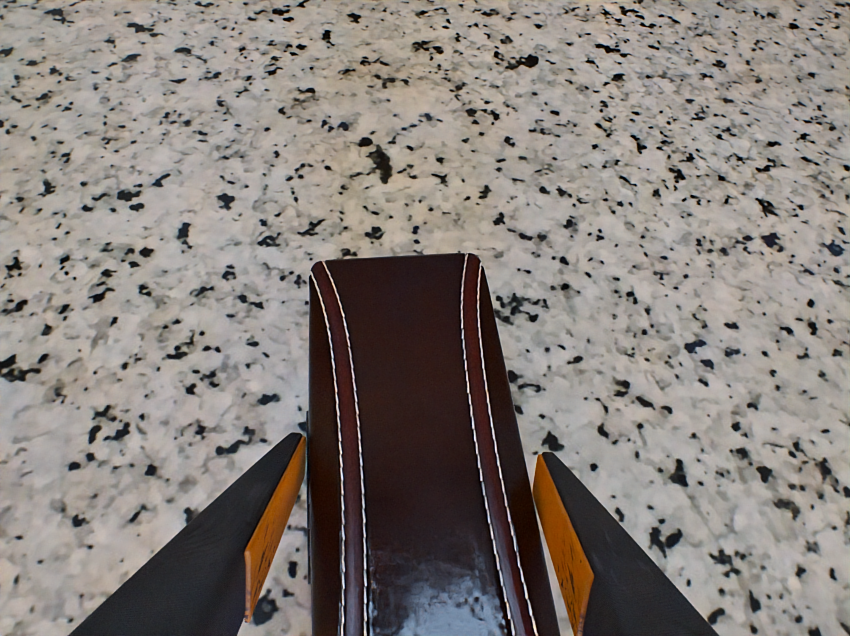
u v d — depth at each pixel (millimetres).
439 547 151
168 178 255
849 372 230
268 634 169
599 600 115
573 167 277
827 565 191
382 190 261
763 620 181
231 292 228
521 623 143
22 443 192
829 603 185
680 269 250
